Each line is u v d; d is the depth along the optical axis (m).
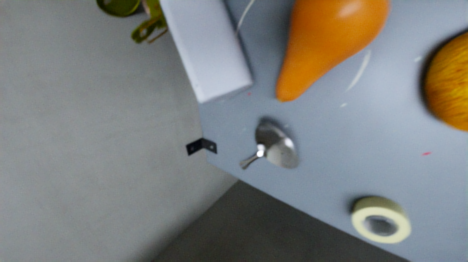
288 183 0.222
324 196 0.187
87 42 0.154
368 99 0.122
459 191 0.090
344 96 0.134
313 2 0.079
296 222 0.375
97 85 0.174
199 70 0.154
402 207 0.127
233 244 0.337
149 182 0.267
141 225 0.271
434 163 0.100
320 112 0.155
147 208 0.274
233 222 0.392
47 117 0.141
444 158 0.093
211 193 0.434
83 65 0.157
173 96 0.266
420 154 0.106
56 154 0.154
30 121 0.128
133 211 0.252
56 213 0.161
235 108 0.239
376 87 0.114
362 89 0.122
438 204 0.103
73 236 0.180
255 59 0.183
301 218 0.384
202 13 0.147
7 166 0.116
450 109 0.071
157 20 0.149
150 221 0.285
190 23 0.147
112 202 0.220
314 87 0.150
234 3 0.171
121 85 0.197
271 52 0.166
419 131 0.102
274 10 0.146
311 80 0.124
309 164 0.186
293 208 0.416
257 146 0.229
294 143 0.191
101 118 0.187
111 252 0.230
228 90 0.162
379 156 0.130
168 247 0.336
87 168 0.184
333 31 0.080
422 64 0.087
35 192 0.140
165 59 0.237
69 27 0.136
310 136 0.172
